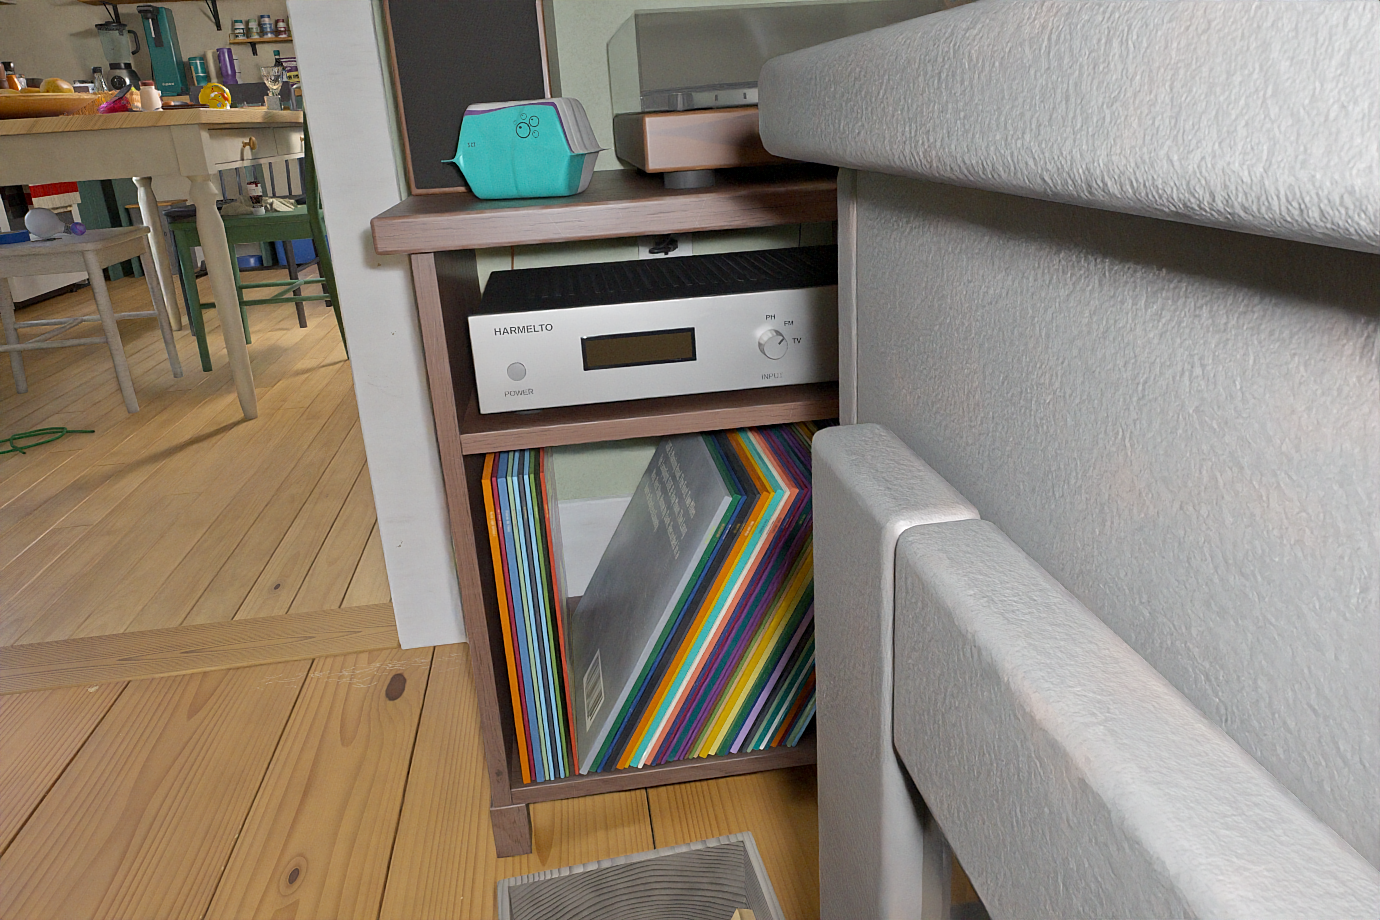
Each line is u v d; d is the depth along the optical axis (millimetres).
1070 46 121
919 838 228
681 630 916
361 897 927
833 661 259
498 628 983
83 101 2500
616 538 1195
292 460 2183
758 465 960
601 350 835
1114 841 122
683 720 951
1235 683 133
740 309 842
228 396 2759
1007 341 192
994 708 155
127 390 2627
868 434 251
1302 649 120
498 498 856
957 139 157
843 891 275
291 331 3614
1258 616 127
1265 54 89
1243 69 92
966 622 165
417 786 1079
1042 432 181
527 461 883
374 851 985
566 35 1158
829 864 290
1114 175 116
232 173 5504
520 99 890
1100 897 127
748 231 1261
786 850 952
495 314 815
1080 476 169
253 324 3794
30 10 5123
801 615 930
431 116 890
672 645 920
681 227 753
